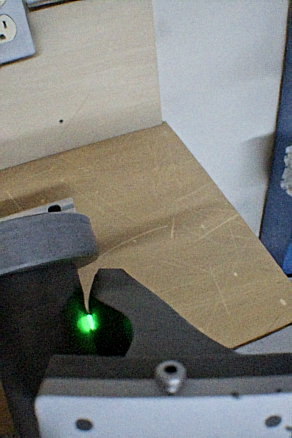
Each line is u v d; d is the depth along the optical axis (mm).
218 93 592
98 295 105
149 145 540
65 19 430
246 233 402
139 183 480
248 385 54
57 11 421
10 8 362
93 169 511
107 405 52
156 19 481
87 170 510
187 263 381
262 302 339
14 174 521
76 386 54
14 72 450
